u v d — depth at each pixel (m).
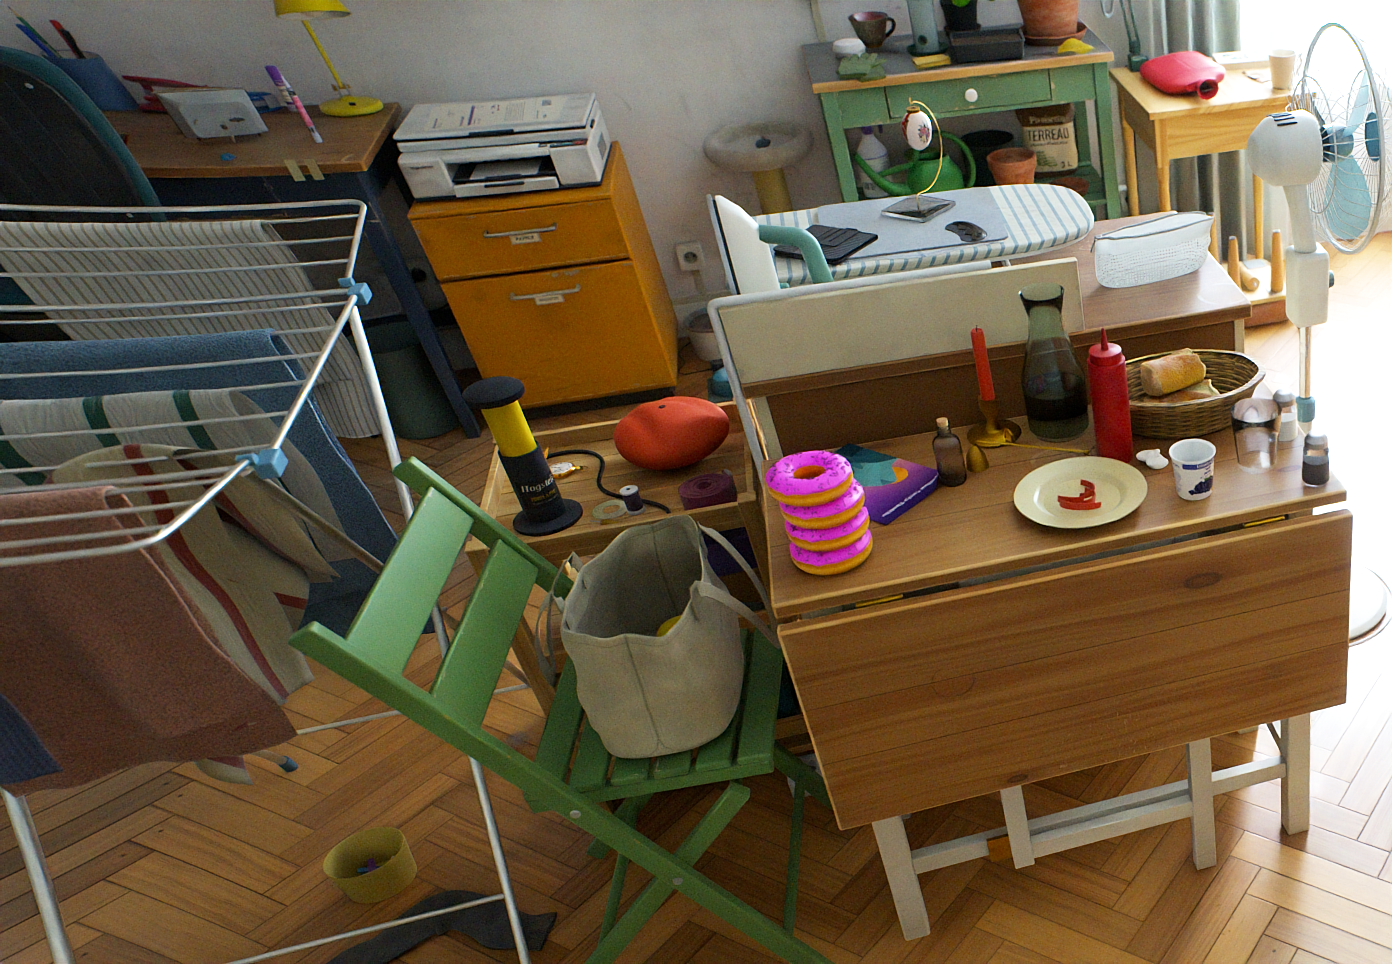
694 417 2.217
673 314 3.894
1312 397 2.506
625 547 1.898
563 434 2.306
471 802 2.414
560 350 3.461
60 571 1.503
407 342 3.526
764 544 2.147
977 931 2.135
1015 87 3.493
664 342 3.585
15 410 1.673
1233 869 2.223
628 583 1.940
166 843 2.365
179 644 1.588
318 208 3.107
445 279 3.295
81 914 2.251
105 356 1.816
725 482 2.134
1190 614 1.830
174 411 1.711
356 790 2.450
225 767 1.761
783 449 1.973
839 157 3.448
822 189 3.888
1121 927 2.132
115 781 2.497
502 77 3.480
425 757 2.515
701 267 3.870
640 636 1.661
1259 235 4.131
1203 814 2.137
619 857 2.131
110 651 1.556
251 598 1.706
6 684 1.552
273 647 1.737
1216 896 2.177
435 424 3.509
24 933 2.229
